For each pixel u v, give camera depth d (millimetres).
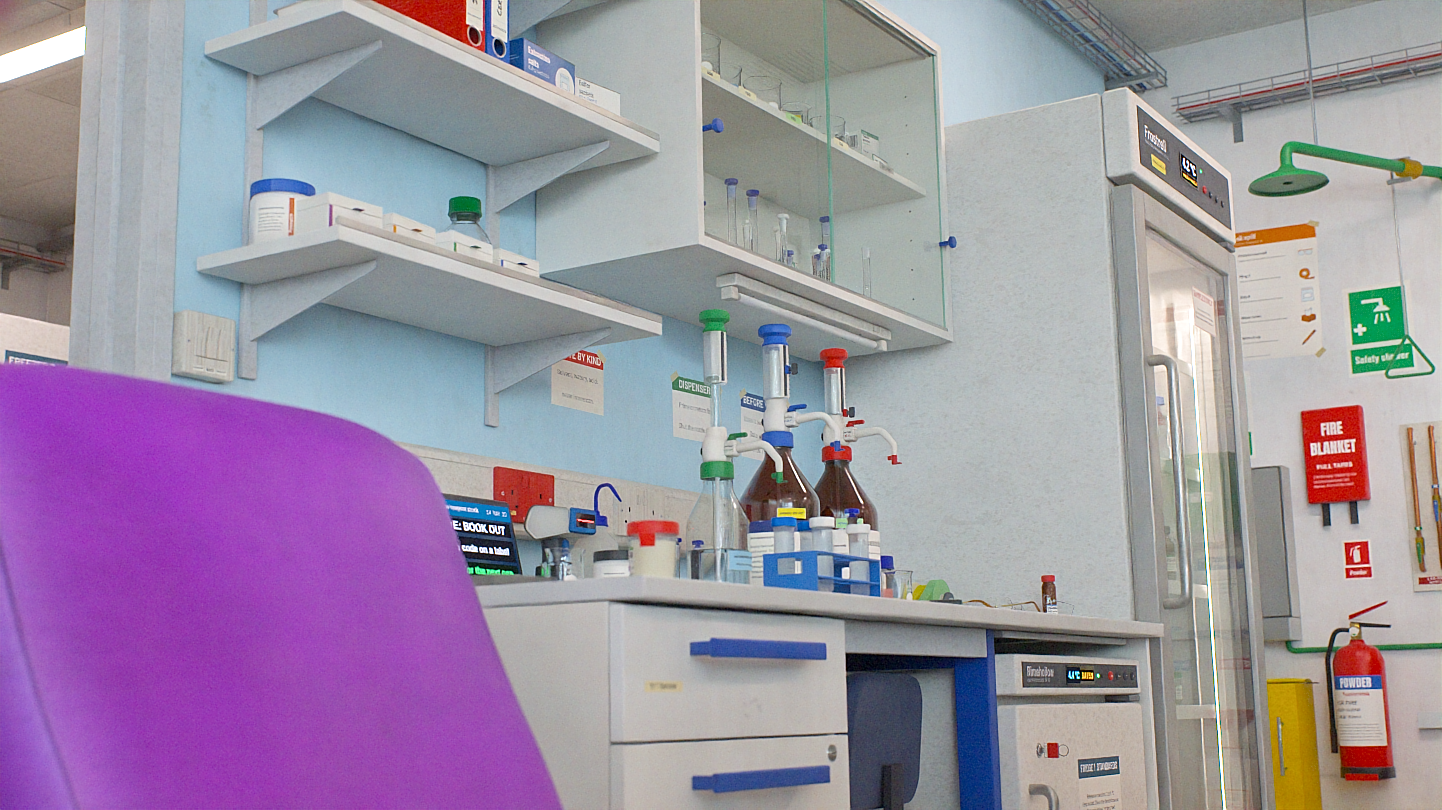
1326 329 5333
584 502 2928
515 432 2881
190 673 1246
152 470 1333
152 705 1213
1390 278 5249
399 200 2703
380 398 2618
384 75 2469
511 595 1951
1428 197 5221
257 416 1490
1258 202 5505
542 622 1923
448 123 2675
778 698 2116
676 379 3307
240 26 2462
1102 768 3028
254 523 1383
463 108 2610
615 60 2940
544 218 2978
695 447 3338
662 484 3229
